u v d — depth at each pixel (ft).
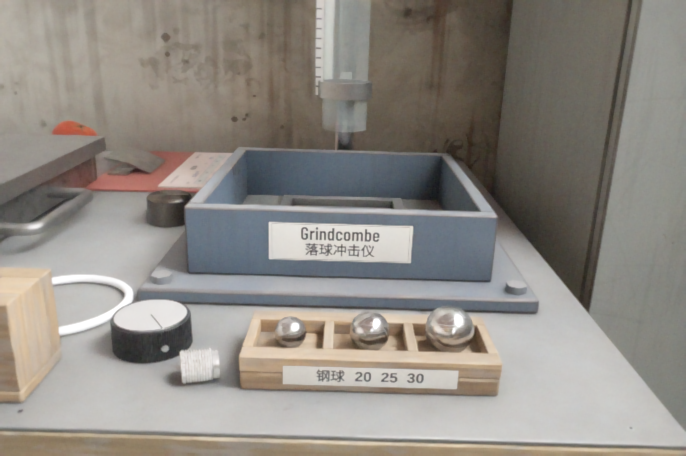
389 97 3.169
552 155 2.331
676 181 1.829
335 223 1.544
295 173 2.270
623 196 1.845
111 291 1.571
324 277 1.596
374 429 1.067
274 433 1.050
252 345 1.188
